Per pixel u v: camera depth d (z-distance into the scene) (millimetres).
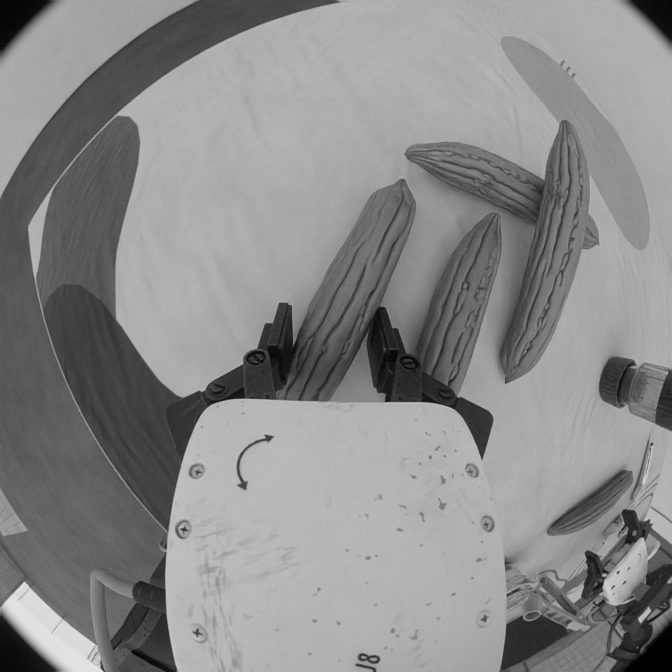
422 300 170
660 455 211
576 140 84
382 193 136
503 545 204
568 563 228
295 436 73
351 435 74
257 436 71
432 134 156
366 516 53
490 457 186
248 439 70
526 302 144
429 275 169
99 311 166
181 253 164
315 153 157
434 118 154
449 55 143
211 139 153
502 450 186
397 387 103
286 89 149
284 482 59
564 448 189
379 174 160
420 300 170
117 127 144
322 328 134
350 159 158
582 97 142
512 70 143
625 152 150
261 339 128
